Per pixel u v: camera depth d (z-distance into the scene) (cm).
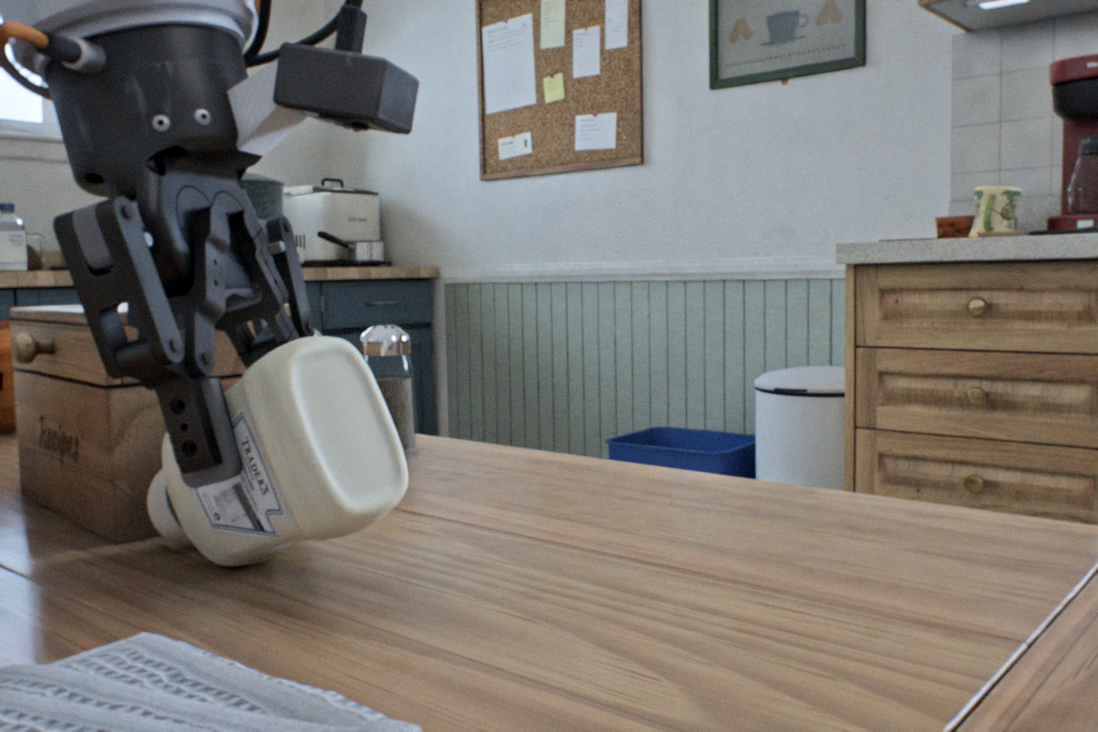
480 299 334.8
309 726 22.3
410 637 32.8
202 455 35.5
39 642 33.1
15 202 295.2
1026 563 39.5
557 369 314.6
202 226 37.3
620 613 34.7
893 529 45.0
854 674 29.1
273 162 363.1
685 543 43.4
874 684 28.4
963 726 25.8
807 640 31.9
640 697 27.9
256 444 35.5
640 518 48.0
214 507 39.2
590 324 304.5
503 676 29.5
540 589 37.5
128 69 35.7
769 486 54.4
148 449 45.9
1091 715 26.2
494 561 41.3
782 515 48.0
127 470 45.3
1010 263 167.6
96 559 42.9
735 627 33.1
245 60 42.2
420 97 346.3
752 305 267.7
